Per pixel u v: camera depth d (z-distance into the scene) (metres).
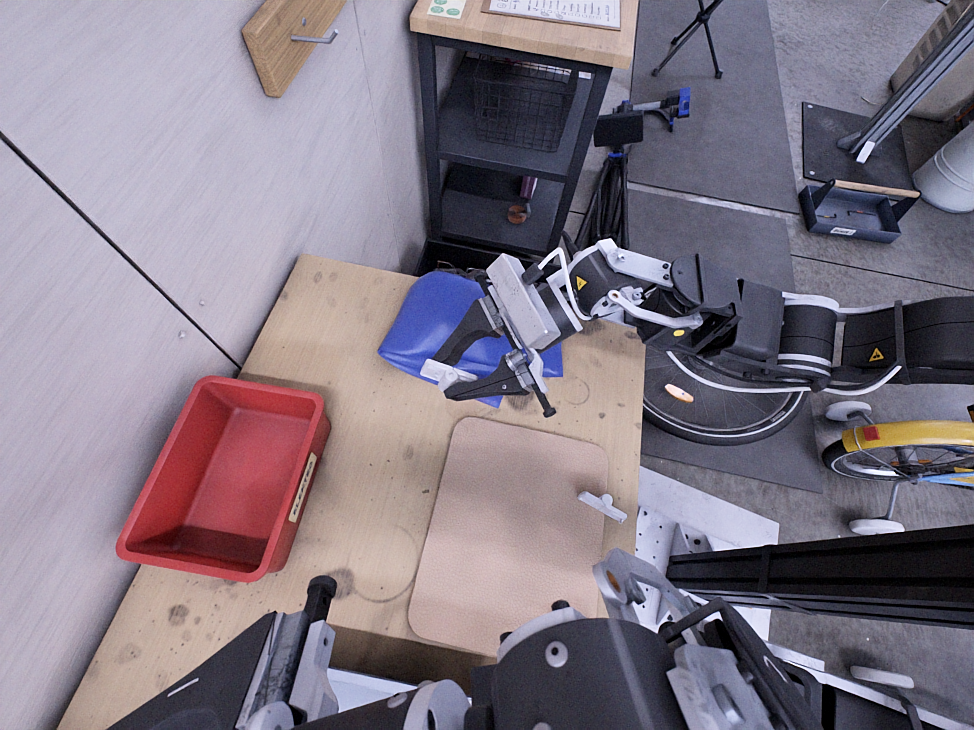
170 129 0.456
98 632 0.505
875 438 1.170
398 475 0.591
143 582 0.520
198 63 0.473
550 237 1.528
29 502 0.394
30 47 0.323
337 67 0.762
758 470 1.430
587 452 0.613
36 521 0.404
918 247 1.921
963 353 0.346
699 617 0.160
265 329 0.679
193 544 0.538
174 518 0.530
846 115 2.304
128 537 0.466
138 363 0.480
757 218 1.938
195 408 0.539
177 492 0.529
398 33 0.995
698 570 0.734
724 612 0.166
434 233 1.634
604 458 0.610
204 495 0.564
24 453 0.381
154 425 0.522
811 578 0.504
